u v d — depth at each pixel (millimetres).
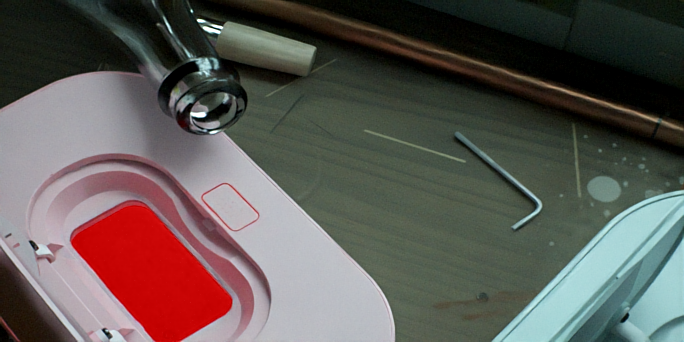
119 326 416
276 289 421
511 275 527
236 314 430
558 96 572
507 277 526
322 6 619
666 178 560
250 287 427
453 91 588
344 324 414
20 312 413
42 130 460
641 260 326
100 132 460
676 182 559
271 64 581
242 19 613
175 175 449
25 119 463
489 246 536
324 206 546
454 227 541
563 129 575
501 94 587
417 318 513
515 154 566
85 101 469
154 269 520
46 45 600
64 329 410
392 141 569
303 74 583
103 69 584
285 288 422
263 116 576
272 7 602
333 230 539
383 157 563
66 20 610
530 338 384
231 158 454
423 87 589
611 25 571
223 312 509
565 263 531
